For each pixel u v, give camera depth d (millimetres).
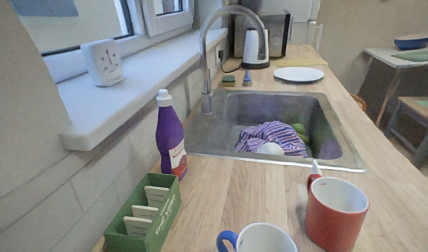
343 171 569
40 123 313
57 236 349
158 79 549
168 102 469
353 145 656
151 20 879
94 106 417
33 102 303
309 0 1839
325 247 397
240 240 323
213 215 466
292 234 426
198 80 970
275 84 1140
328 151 739
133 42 811
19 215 299
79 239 388
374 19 2394
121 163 475
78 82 543
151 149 597
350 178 548
